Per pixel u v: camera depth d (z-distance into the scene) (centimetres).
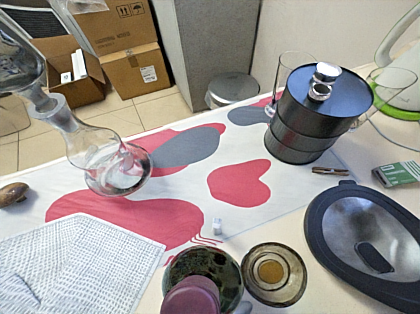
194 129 50.8
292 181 43.0
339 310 32.1
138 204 41.7
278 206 40.5
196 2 93.6
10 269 36.5
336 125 30.9
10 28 188.7
